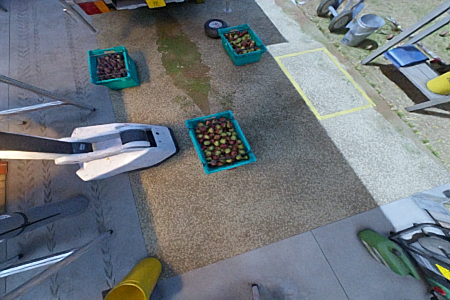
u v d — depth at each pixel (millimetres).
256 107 1378
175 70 1498
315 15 1817
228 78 1480
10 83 824
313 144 1272
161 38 1638
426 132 1335
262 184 1154
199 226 1053
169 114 1336
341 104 1407
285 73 1515
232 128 1014
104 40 1613
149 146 900
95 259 977
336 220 1085
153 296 871
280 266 985
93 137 778
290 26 1744
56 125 1279
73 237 1015
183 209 1087
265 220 1073
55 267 689
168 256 993
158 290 923
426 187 1172
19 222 737
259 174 1179
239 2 1868
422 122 1358
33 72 1455
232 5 1846
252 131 1298
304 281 962
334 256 1009
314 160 1228
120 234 1026
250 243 1025
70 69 1477
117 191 1116
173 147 1094
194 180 1154
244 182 1156
